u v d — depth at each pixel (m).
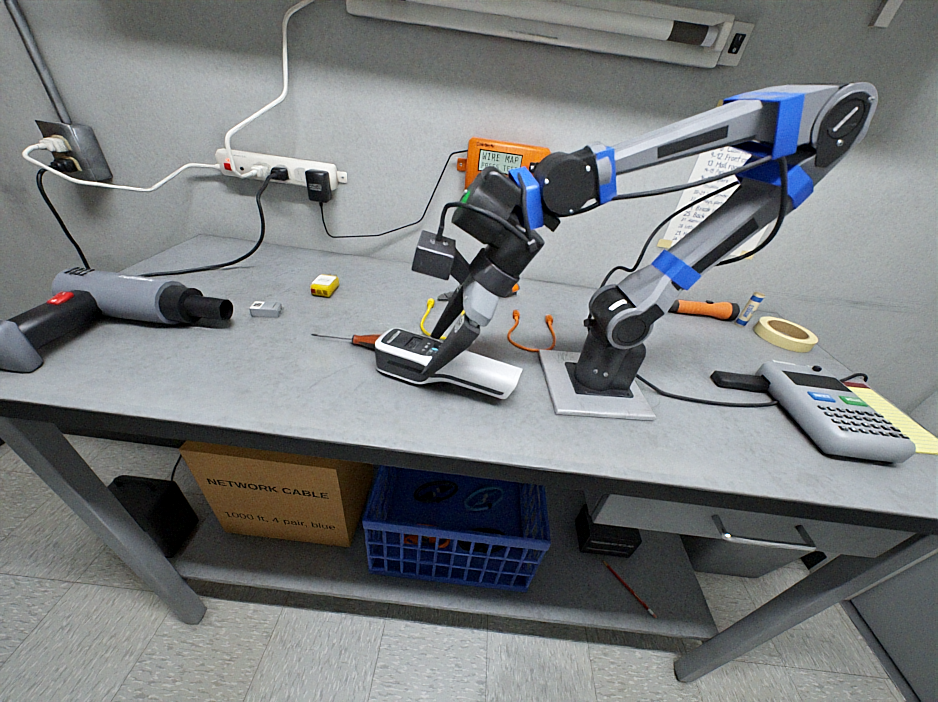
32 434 0.541
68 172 0.765
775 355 0.748
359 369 0.556
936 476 0.517
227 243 0.873
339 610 1.062
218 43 0.681
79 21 0.675
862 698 1.041
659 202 0.795
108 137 0.788
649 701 0.980
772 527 0.537
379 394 0.517
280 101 0.692
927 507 0.469
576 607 0.948
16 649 0.914
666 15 0.599
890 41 0.622
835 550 0.563
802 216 0.794
